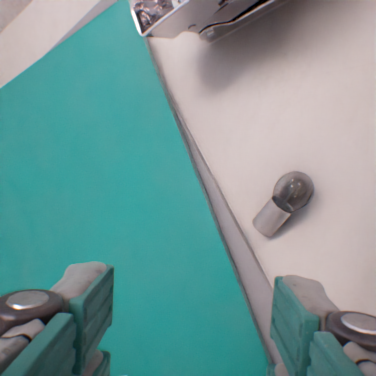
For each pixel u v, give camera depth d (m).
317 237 0.229
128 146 0.266
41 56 0.306
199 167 0.251
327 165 0.221
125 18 0.254
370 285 0.219
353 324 0.078
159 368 0.280
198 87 0.250
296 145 0.227
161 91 0.249
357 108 0.211
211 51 0.243
